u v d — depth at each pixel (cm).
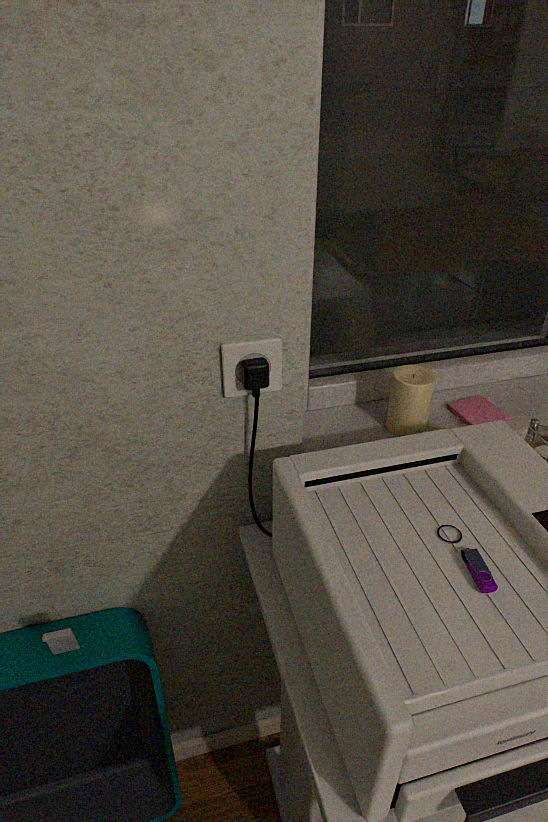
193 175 61.8
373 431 95.3
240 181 63.5
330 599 57.2
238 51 56.4
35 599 91.3
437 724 51.8
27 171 57.3
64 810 107.8
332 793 60.0
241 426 82.9
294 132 62.1
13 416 72.2
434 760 51.9
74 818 106.6
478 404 100.4
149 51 54.5
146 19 53.0
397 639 56.5
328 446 91.8
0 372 68.4
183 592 100.1
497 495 71.6
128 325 69.5
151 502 86.4
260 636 114.0
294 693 69.0
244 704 127.2
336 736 63.0
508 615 58.9
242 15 54.8
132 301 67.9
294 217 67.5
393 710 47.5
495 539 67.6
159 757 114.9
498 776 54.9
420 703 51.9
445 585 62.0
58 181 58.6
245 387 75.5
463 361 105.3
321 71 70.3
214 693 121.3
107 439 77.9
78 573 90.7
